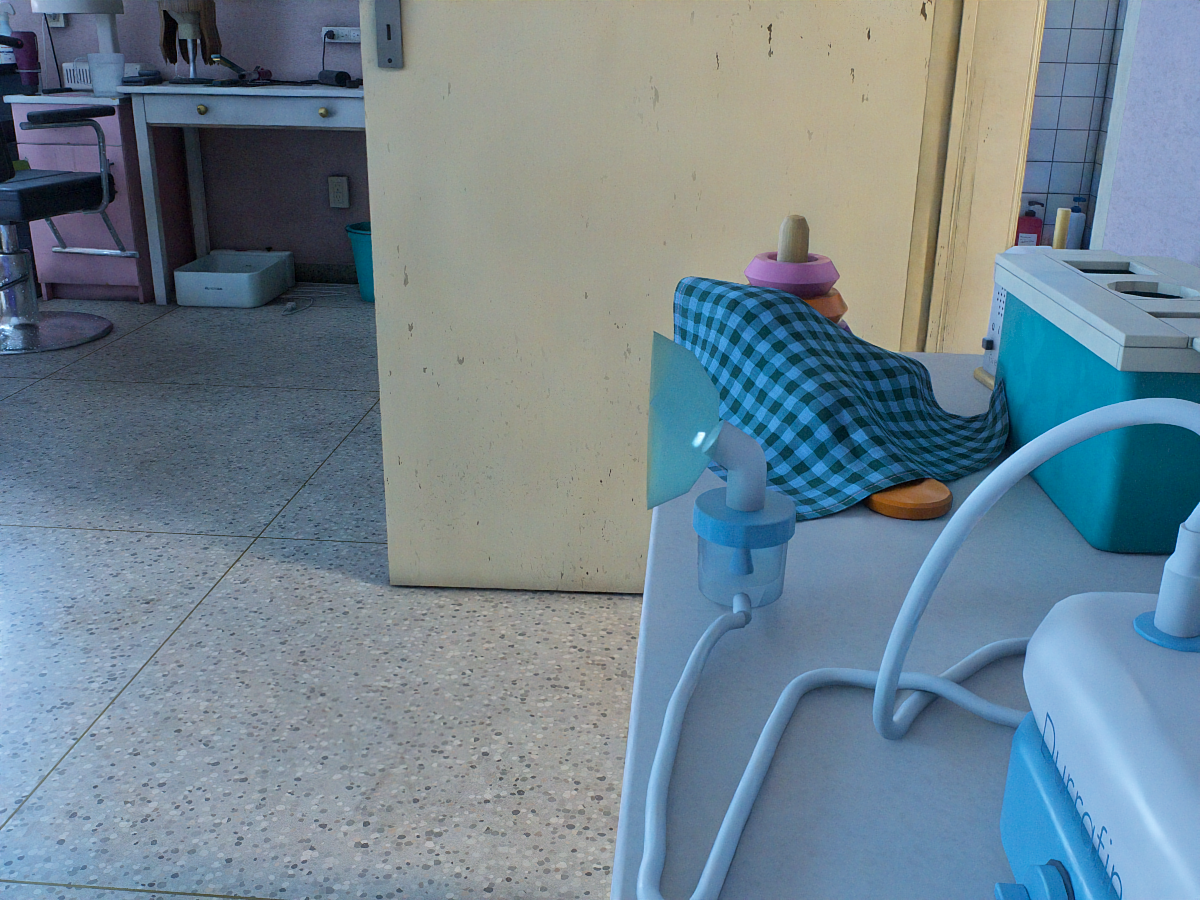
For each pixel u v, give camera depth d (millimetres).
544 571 2106
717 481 681
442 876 1413
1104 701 298
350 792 1565
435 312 1953
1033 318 690
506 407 2004
